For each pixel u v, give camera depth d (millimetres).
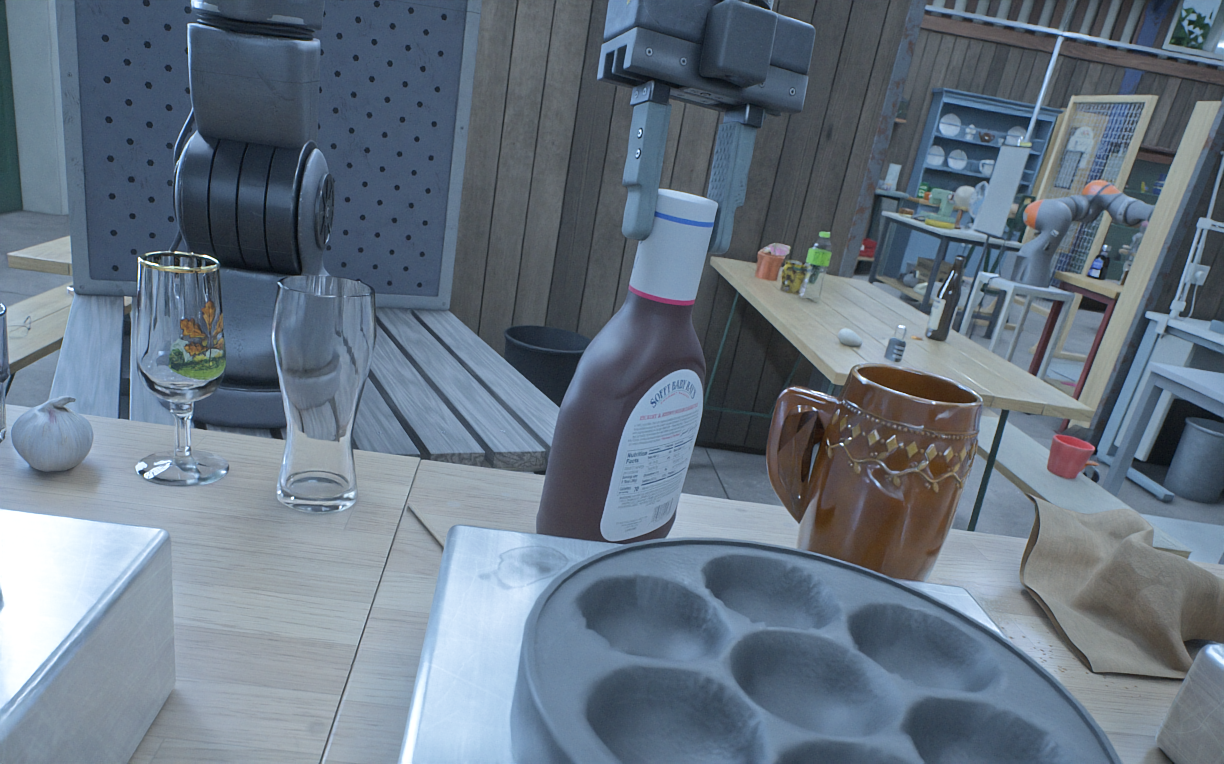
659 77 467
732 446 3545
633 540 565
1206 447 3815
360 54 1246
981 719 308
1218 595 572
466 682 324
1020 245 6653
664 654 346
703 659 308
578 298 3275
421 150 1338
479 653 342
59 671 286
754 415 3219
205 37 764
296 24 781
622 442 520
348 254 1360
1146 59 8941
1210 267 3954
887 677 315
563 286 3255
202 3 762
